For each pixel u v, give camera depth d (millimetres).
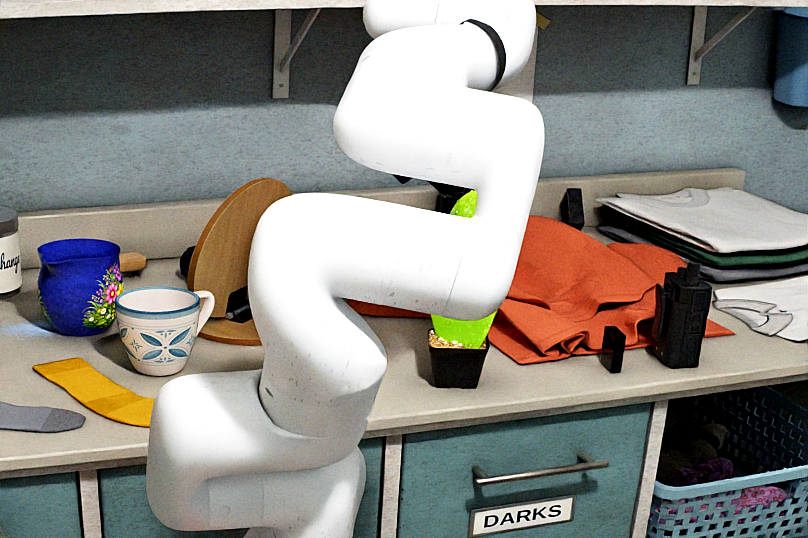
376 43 1139
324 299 1020
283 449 1101
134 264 1941
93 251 1768
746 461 2240
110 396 1556
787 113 2359
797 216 2134
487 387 1635
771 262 2023
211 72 1987
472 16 1249
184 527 1183
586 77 2198
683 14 2213
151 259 2037
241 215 1717
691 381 1679
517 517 1700
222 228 1690
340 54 2043
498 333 1790
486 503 1678
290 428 1093
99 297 1704
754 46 2283
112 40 1919
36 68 1897
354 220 1010
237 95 2014
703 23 2226
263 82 2020
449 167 1044
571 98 2203
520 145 1030
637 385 1655
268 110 2039
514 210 1019
